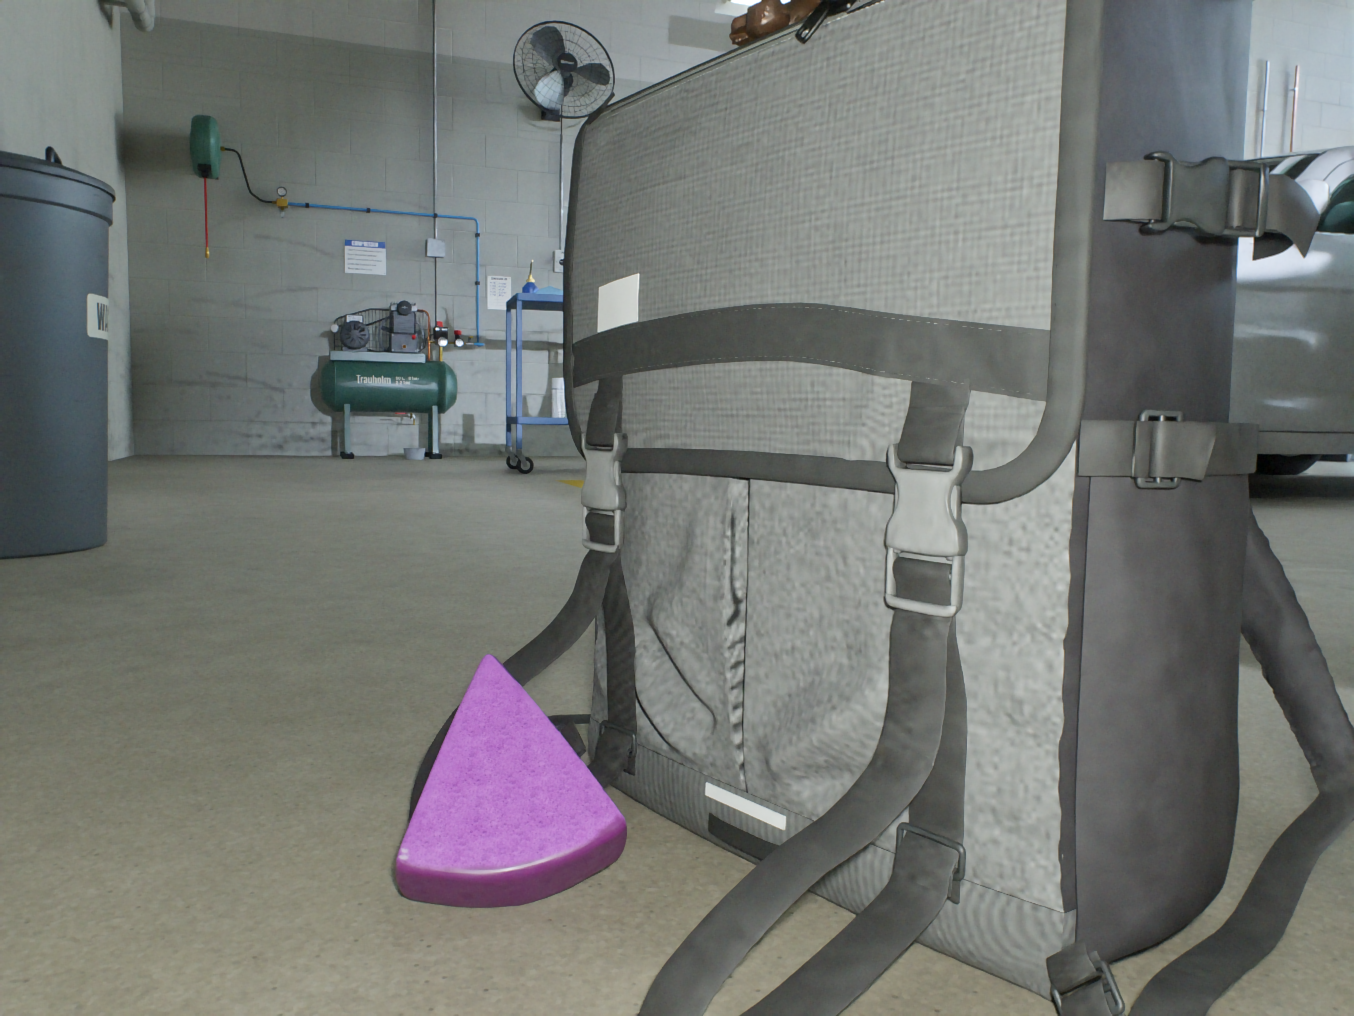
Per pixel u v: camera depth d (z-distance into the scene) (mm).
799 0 615
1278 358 3737
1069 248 425
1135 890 470
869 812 467
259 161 6118
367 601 1494
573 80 6206
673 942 539
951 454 460
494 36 6505
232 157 6068
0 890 584
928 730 472
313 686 1028
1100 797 465
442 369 6207
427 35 6370
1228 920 517
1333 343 3813
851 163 504
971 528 482
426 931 546
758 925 436
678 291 604
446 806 556
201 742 849
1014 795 479
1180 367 492
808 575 554
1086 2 420
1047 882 472
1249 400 3735
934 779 498
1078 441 453
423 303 6510
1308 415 3839
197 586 1596
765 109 548
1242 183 448
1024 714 473
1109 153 448
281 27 6091
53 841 651
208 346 6119
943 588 469
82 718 909
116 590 1549
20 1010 468
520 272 6697
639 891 596
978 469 466
